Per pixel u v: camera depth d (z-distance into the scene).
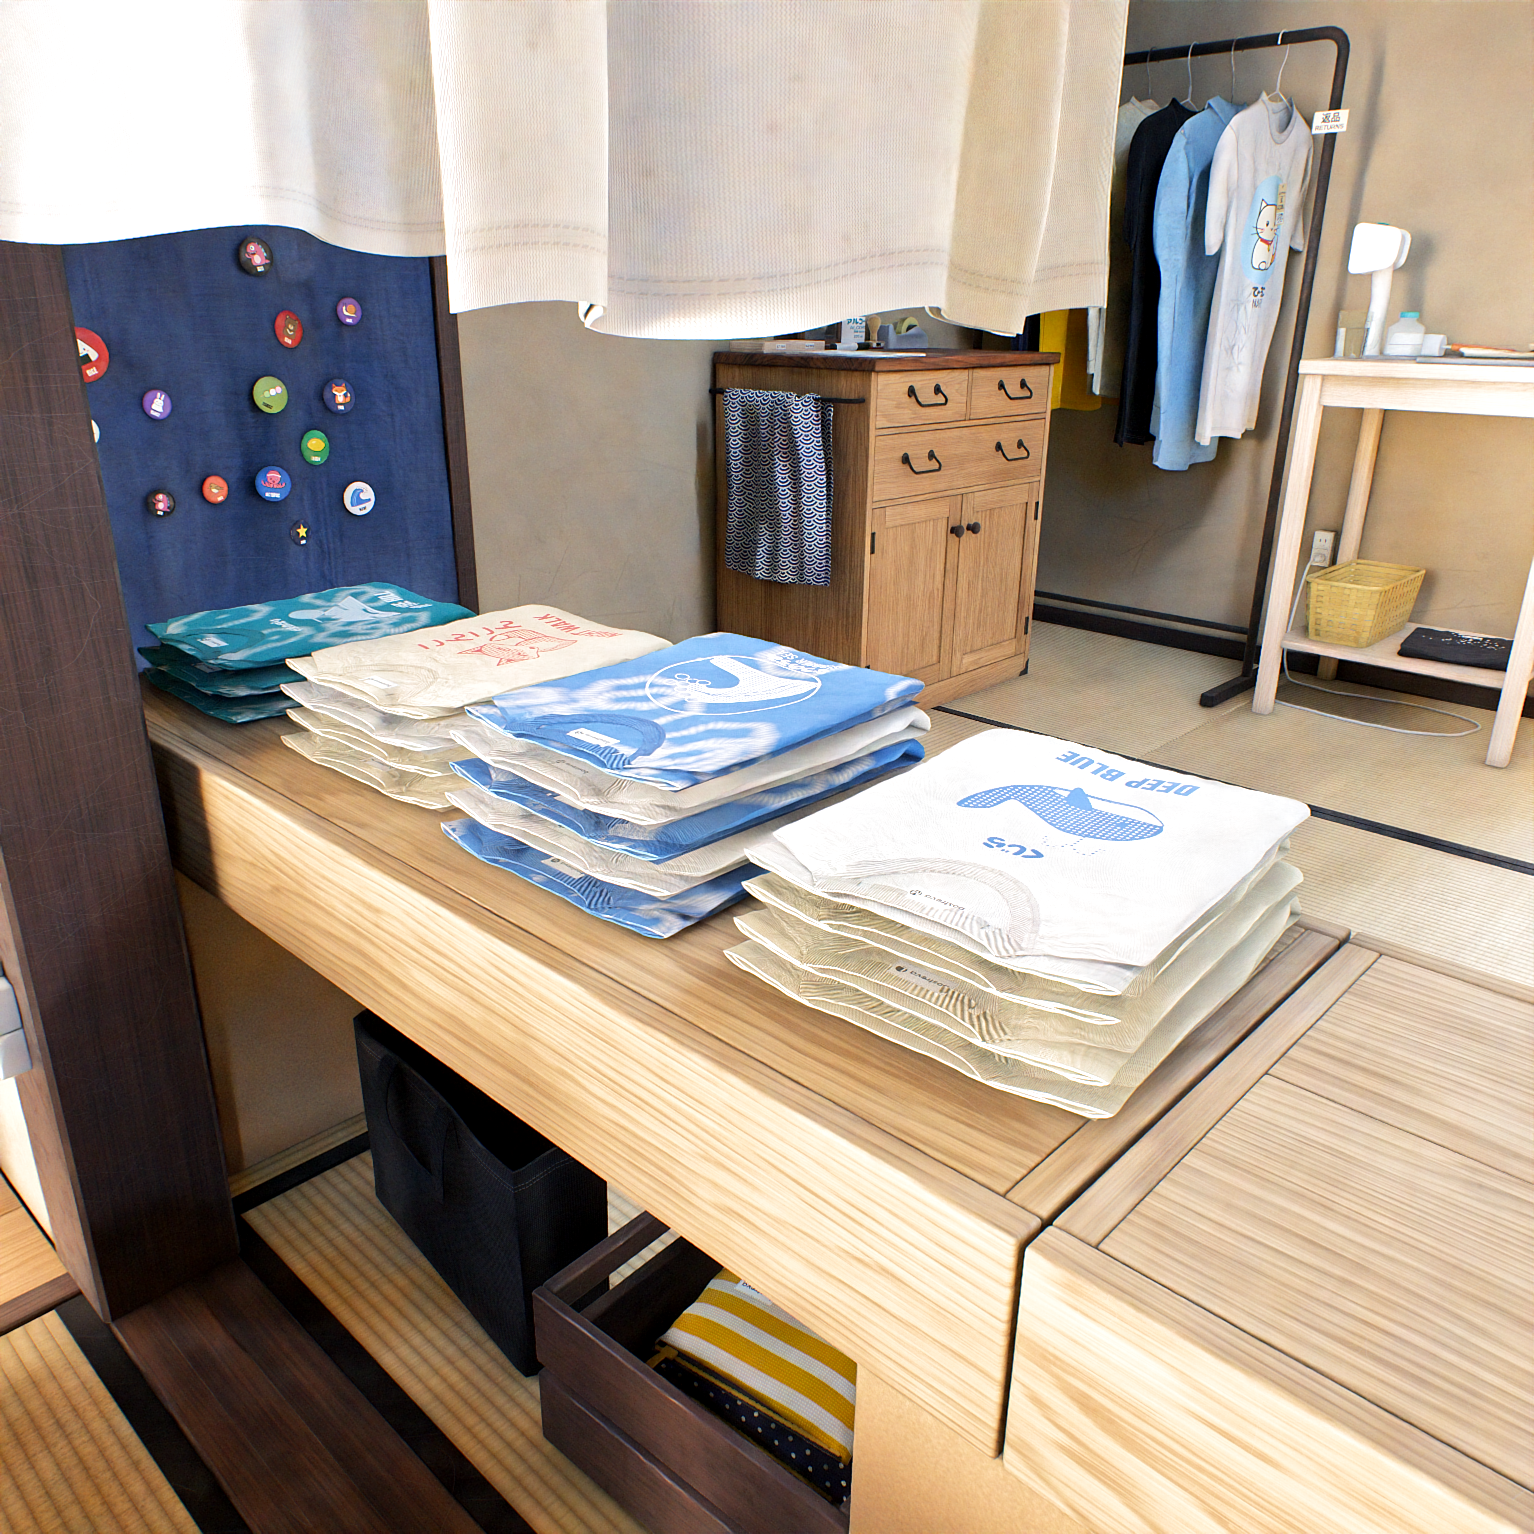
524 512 2.434
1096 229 0.589
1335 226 2.879
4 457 0.879
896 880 0.687
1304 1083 0.635
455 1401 1.041
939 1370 0.580
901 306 0.451
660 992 0.713
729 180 0.425
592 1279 0.965
